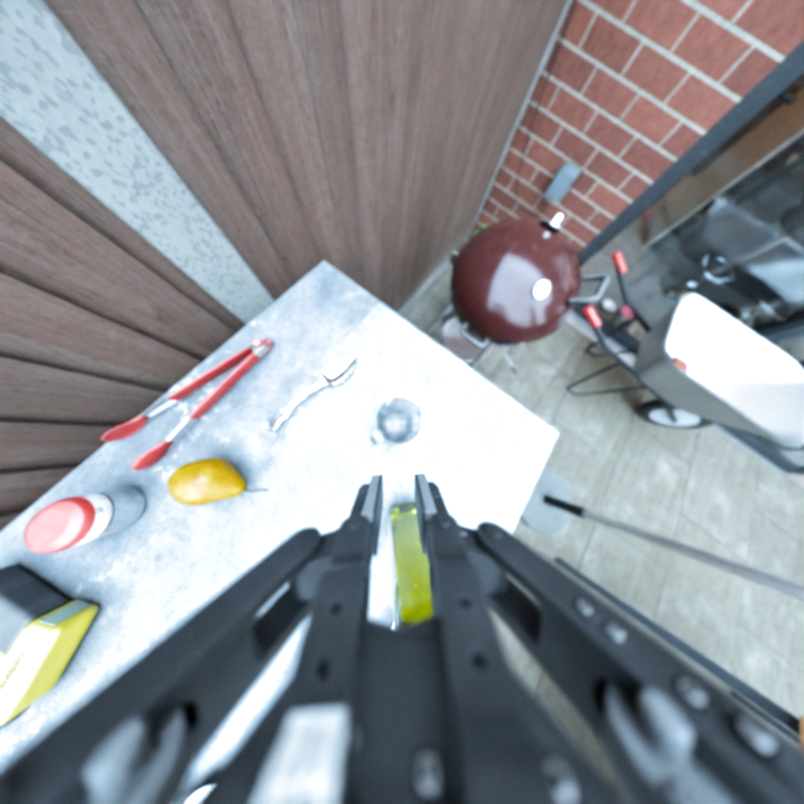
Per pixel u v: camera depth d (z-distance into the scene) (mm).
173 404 302
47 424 287
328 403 333
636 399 1530
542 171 1063
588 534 1240
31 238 200
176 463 285
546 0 608
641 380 1115
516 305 534
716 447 1525
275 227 379
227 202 300
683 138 782
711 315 1047
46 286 225
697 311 1062
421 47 393
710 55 654
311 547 62
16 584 224
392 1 315
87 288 247
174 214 262
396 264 864
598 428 1427
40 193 188
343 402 337
